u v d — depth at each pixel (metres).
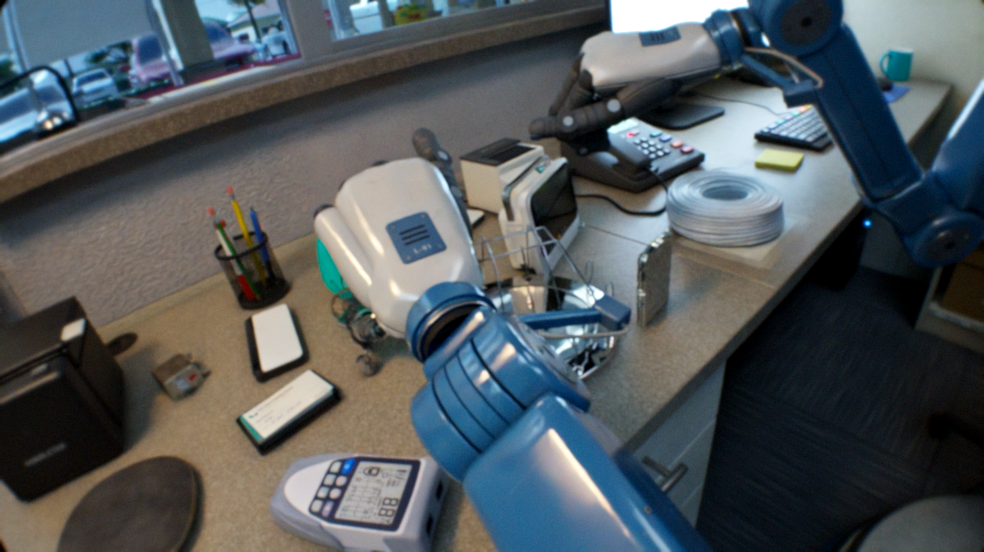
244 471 0.456
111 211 0.673
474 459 0.244
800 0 0.402
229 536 0.394
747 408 1.313
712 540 1.019
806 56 0.447
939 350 1.345
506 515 0.212
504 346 0.246
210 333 0.684
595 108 0.491
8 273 0.600
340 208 0.366
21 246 0.603
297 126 0.815
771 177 0.858
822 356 1.425
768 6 0.418
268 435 0.470
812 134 0.970
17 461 0.416
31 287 0.627
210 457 0.477
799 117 1.066
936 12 1.241
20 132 4.618
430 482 0.379
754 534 1.010
